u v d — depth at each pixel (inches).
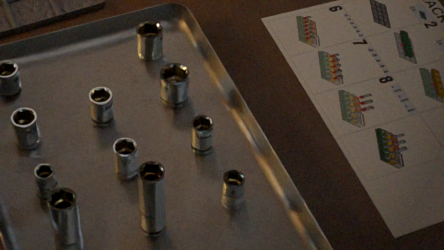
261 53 29.66
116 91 28.32
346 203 25.05
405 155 26.26
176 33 30.27
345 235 24.24
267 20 30.83
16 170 26.01
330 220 24.64
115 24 30.01
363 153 26.37
